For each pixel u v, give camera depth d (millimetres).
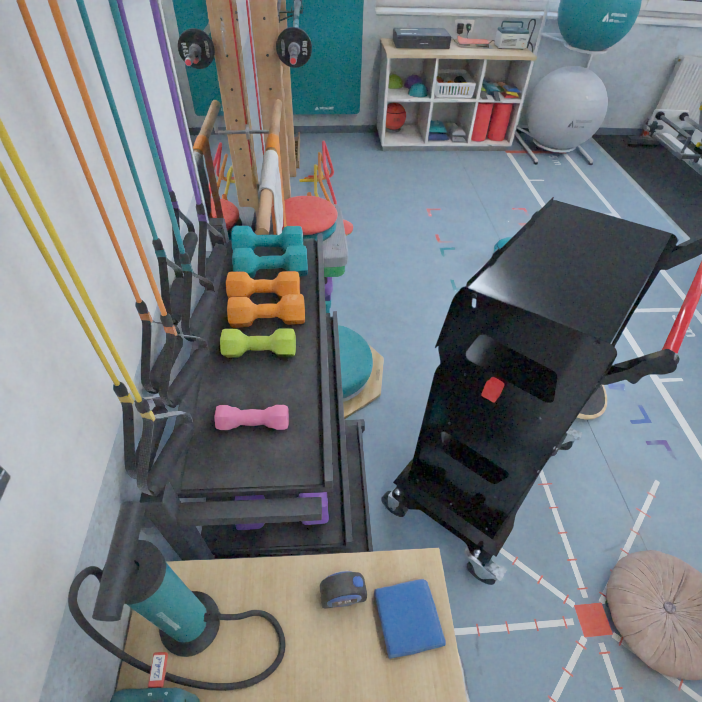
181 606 582
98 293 655
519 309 958
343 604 705
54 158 547
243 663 669
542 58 3700
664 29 3564
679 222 3197
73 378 581
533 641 1467
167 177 910
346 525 996
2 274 451
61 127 563
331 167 3430
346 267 2763
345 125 4028
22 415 476
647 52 3690
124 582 455
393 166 3649
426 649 679
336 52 3508
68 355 571
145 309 739
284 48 2071
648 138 4003
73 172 591
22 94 484
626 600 1467
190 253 1030
